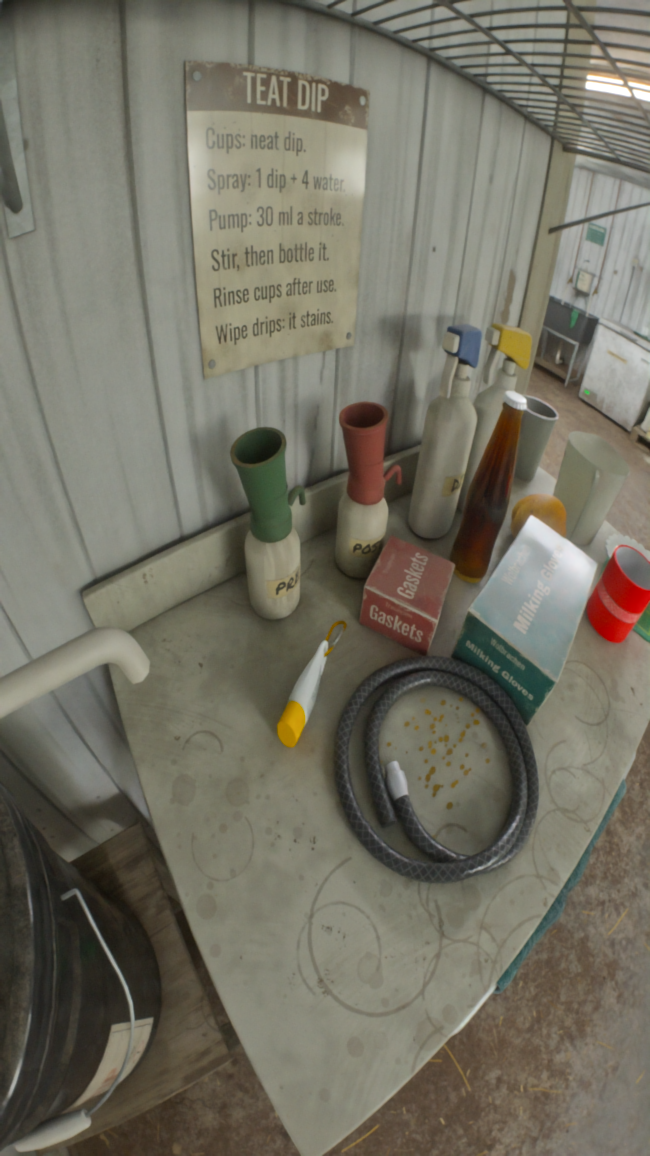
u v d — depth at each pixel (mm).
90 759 574
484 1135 613
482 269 516
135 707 407
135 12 154
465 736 403
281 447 366
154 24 168
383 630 477
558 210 516
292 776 373
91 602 413
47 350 275
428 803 359
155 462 404
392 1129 649
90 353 302
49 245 230
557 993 824
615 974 822
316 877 317
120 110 200
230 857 323
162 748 382
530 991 841
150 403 365
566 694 435
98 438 349
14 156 171
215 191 281
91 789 612
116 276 279
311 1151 182
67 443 331
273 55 227
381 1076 218
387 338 495
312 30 224
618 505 2450
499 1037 775
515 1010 815
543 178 465
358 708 408
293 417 482
